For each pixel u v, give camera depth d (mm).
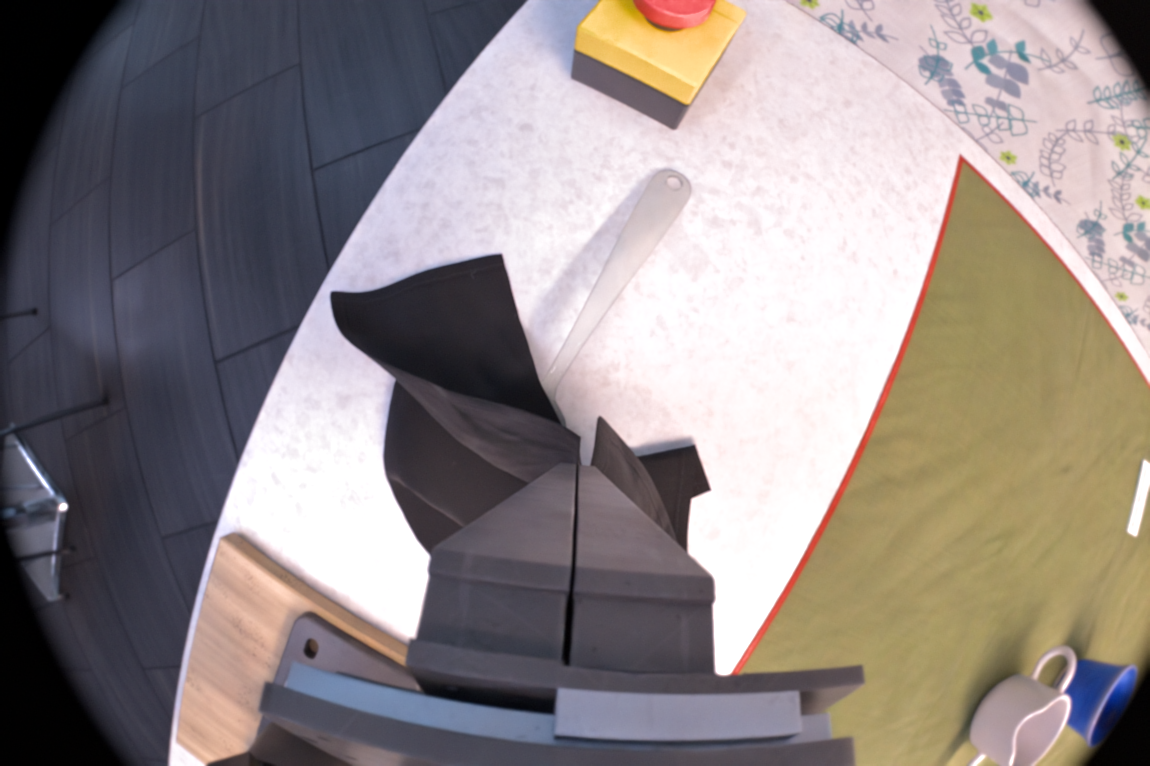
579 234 290
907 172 315
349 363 276
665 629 92
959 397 313
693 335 295
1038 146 279
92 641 849
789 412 300
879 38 296
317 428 273
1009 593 316
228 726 240
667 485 284
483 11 1017
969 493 312
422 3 1003
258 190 957
